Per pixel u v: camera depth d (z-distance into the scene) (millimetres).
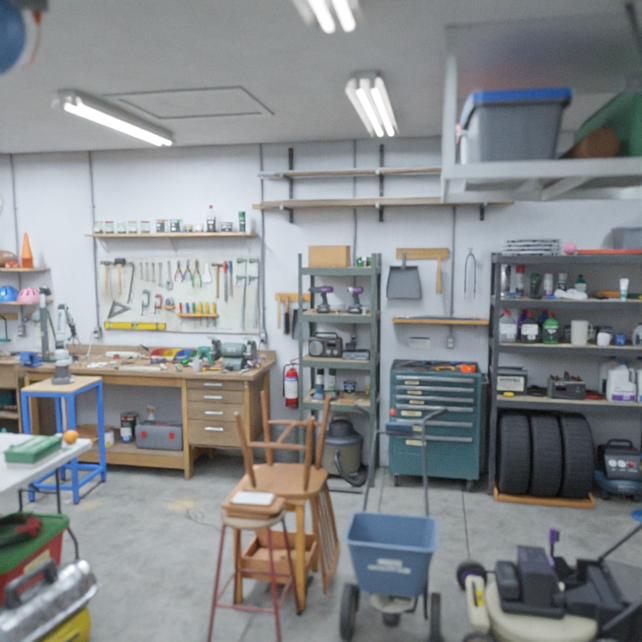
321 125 4181
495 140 2454
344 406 4488
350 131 4392
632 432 4560
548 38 2489
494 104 2421
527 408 4697
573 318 4543
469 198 3552
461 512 4089
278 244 4937
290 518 4005
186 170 5018
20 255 5441
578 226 4453
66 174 5246
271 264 4971
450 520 3968
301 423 3225
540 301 4125
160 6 2154
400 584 2563
